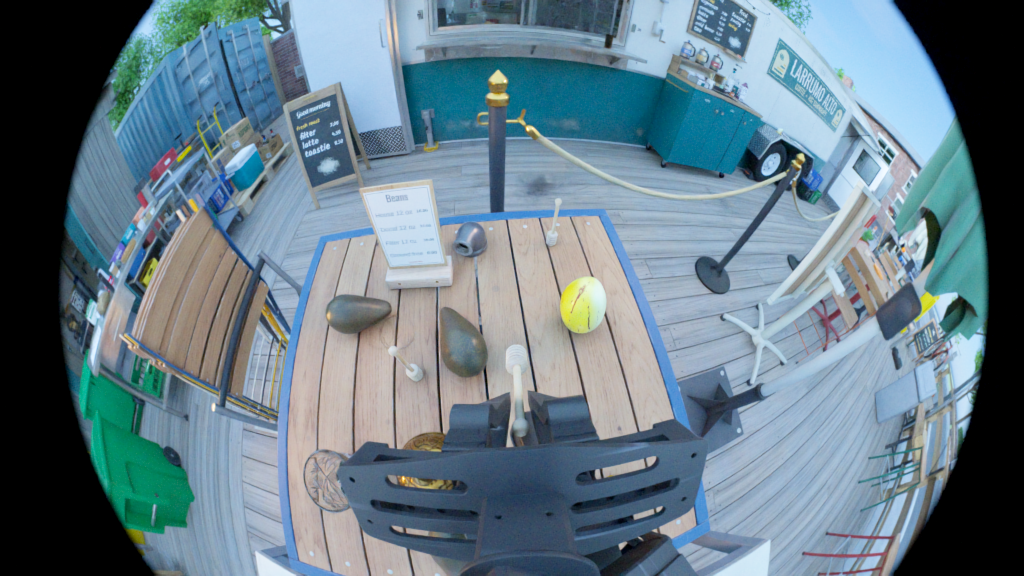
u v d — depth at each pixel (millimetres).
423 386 372
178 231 292
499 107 575
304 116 1165
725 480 835
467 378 385
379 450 92
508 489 76
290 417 307
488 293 469
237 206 1466
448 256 470
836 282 673
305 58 1068
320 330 401
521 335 430
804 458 803
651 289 1417
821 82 1223
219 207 1437
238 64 1631
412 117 1894
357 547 216
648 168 2174
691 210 1887
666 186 2038
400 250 416
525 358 246
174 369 221
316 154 1381
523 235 550
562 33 1430
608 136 2309
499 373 394
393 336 411
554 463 77
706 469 879
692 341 1249
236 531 402
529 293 475
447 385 377
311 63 1125
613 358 416
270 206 1683
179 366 240
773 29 988
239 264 510
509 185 1834
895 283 721
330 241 517
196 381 305
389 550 225
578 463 77
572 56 1568
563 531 57
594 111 2076
